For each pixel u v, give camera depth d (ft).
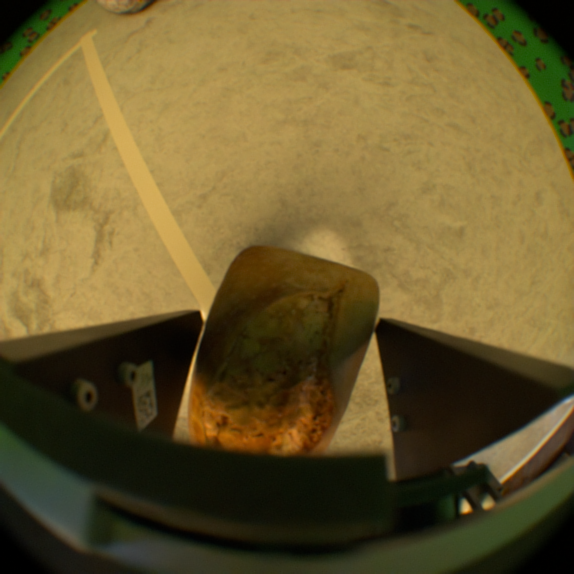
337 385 0.333
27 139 0.525
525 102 0.473
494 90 0.481
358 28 0.475
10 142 0.521
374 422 0.649
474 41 0.441
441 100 0.508
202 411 0.340
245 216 0.573
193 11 0.463
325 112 0.530
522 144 0.509
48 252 0.591
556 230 0.547
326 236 0.577
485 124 0.510
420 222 0.566
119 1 0.328
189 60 0.504
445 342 0.195
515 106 0.483
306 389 0.352
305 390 0.352
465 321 0.601
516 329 0.604
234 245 0.583
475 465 0.647
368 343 0.380
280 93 0.524
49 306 0.617
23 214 0.571
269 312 0.336
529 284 0.581
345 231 0.574
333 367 0.331
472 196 0.550
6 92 0.462
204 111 0.533
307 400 0.347
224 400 0.328
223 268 0.591
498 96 0.484
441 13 0.425
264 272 0.359
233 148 0.548
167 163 0.554
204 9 0.462
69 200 0.567
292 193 0.563
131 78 0.508
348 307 0.357
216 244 0.583
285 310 0.335
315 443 0.338
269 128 0.540
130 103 0.524
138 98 0.522
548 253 0.562
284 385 0.324
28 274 0.603
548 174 0.516
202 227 0.578
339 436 0.657
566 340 0.610
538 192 0.532
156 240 0.583
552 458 4.209
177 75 0.512
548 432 0.690
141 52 0.491
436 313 0.599
